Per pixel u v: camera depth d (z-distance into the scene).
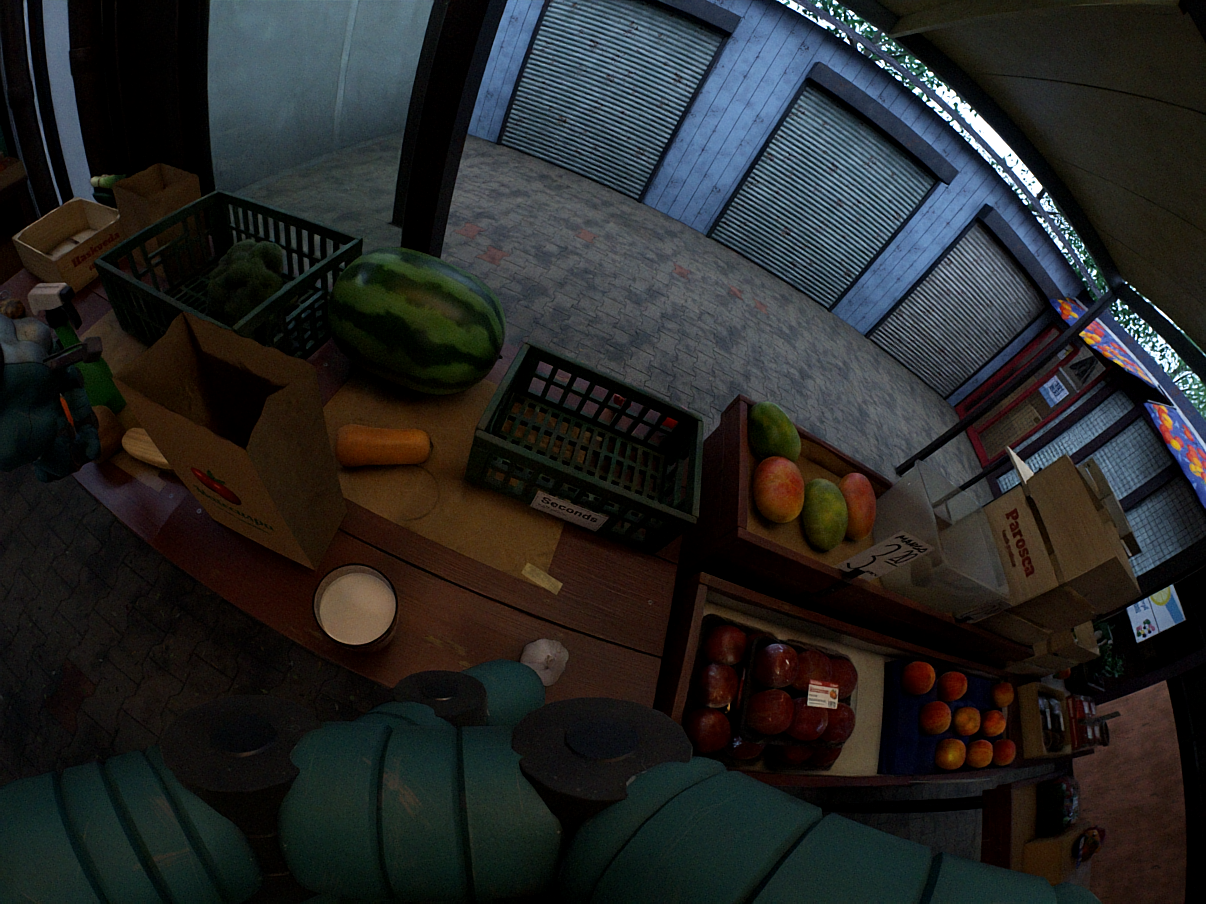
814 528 0.624
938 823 1.248
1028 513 0.608
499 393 0.538
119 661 0.696
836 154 3.235
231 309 0.501
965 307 3.861
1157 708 0.888
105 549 0.834
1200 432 1.419
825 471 0.786
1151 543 1.769
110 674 0.658
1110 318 2.579
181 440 0.247
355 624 0.326
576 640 0.505
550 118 3.672
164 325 0.448
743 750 0.464
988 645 0.657
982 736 0.612
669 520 0.537
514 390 0.689
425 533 0.514
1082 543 0.465
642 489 0.673
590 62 3.148
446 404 0.643
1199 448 1.382
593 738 0.055
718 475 0.675
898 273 3.930
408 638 0.431
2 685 0.387
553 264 2.718
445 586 0.485
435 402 0.637
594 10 2.729
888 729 0.580
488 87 3.503
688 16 2.638
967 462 3.932
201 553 0.374
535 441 0.650
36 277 0.420
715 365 2.703
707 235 4.282
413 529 0.510
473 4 0.375
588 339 2.354
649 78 3.169
